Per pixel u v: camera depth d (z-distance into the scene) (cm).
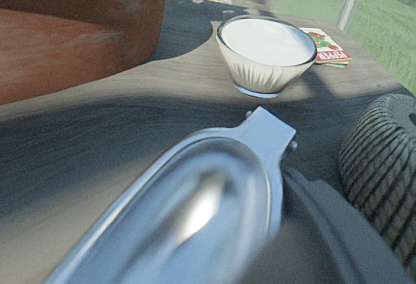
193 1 32.4
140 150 8.0
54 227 6.4
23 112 8.8
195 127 10.1
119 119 9.0
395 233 6.3
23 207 6.6
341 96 19.6
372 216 7.1
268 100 15.8
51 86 9.4
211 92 14.0
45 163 7.5
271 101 15.8
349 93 20.6
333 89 20.6
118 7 9.4
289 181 6.3
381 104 10.1
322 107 17.0
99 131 8.4
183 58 16.6
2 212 6.6
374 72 27.7
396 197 6.3
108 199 6.8
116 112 9.2
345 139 10.7
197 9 29.7
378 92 22.1
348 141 9.9
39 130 8.3
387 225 6.6
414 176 6.1
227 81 16.3
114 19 9.5
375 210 7.0
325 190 5.4
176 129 9.4
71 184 7.0
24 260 5.9
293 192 5.7
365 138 8.5
